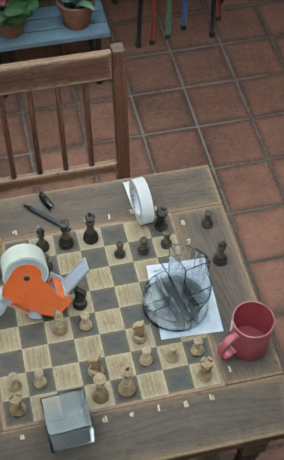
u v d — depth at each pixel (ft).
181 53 10.654
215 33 10.881
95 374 5.323
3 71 6.132
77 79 6.325
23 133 9.825
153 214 5.870
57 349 5.471
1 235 5.987
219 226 6.065
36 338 5.515
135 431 5.155
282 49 10.728
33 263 5.222
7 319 5.594
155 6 10.098
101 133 9.846
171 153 9.685
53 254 5.901
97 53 6.223
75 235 5.998
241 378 5.373
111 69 6.331
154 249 5.940
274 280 8.707
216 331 5.565
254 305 5.364
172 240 5.987
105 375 5.370
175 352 5.386
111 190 6.240
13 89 6.259
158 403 5.264
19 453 5.062
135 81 10.351
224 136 9.851
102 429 5.159
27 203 6.157
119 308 5.657
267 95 10.250
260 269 8.783
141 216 5.896
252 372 5.399
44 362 5.416
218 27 10.949
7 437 5.119
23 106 10.075
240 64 10.556
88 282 5.772
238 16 11.081
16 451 5.069
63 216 6.094
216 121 9.987
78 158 9.618
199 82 10.360
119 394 5.296
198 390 5.320
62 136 6.680
